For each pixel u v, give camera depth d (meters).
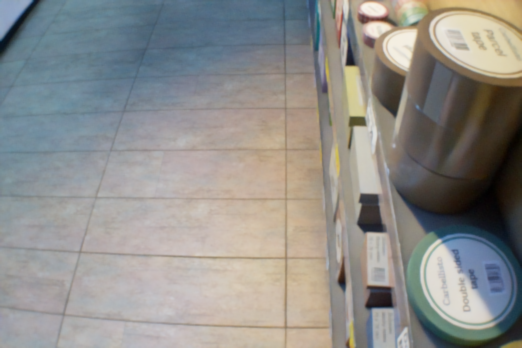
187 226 1.091
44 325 0.934
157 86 1.440
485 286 0.311
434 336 0.303
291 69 1.457
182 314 0.947
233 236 1.067
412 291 0.315
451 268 0.323
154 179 1.191
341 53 0.867
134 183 1.186
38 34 1.734
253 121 1.310
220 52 1.540
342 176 0.706
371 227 0.644
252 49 1.541
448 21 0.304
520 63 0.272
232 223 1.090
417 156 0.341
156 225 1.097
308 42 1.552
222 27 1.643
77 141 1.302
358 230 0.642
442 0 0.496
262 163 1.207
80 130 1.331
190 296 0.974
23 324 0.935
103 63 1.548
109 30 1.692
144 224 1.101
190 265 1.023
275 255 1.029
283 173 1.181
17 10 0.090
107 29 1.698
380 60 0.431
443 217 0.367
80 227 1.103
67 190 1.183
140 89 1.436
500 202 0.368
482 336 0.286
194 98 1.390
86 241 1.076
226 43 1.573
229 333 0.915
